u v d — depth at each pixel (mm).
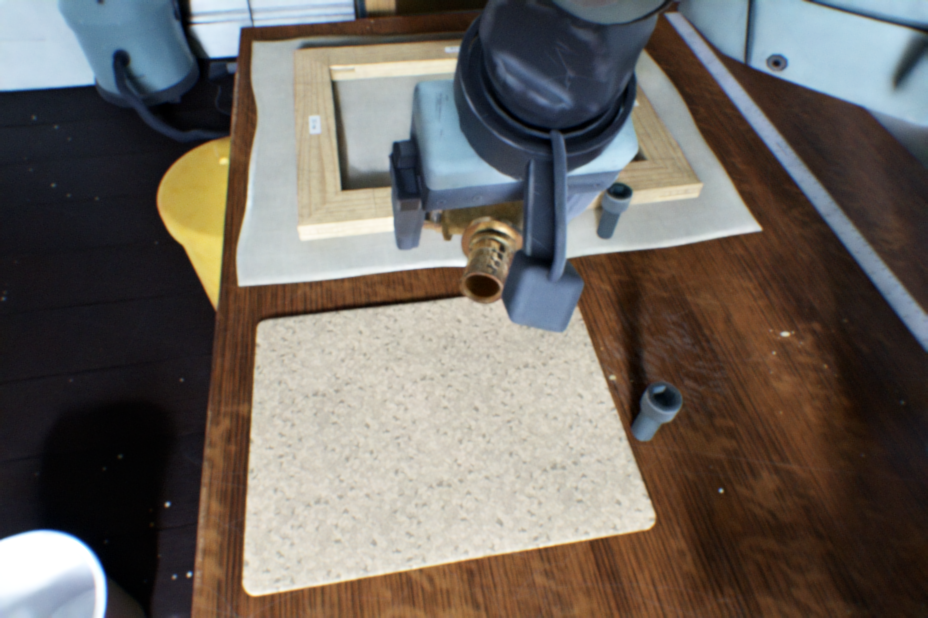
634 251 555
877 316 517
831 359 487
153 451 1335
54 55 2068
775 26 114
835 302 525
